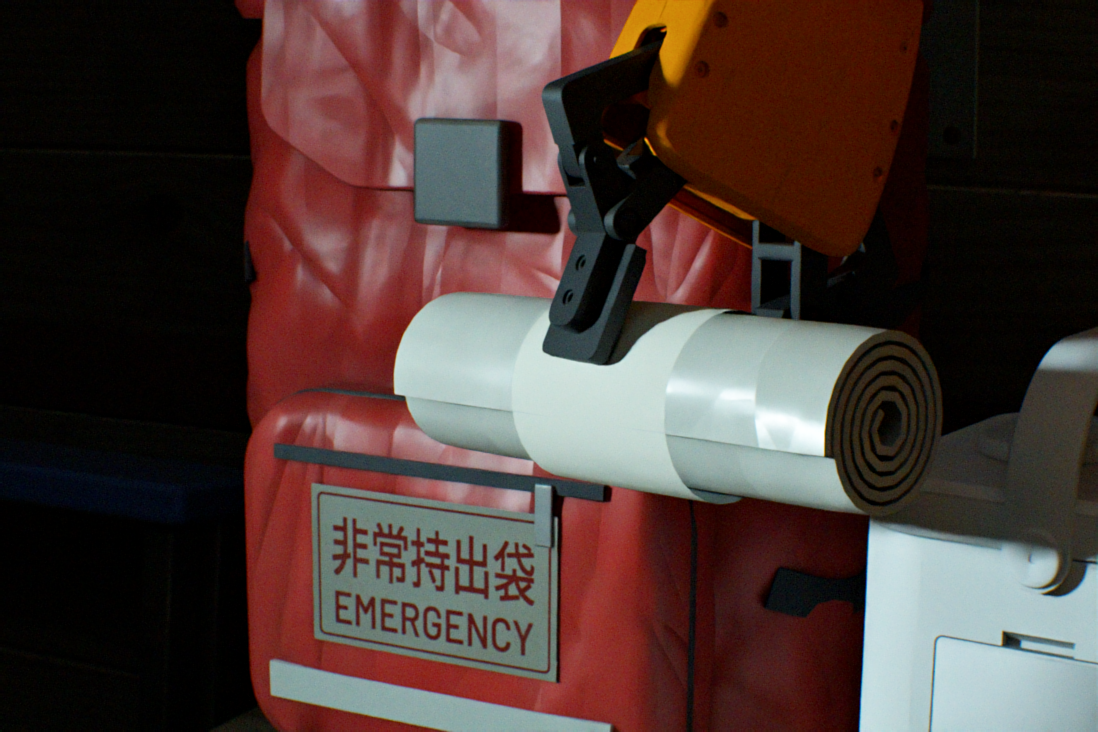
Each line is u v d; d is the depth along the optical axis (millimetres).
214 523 1246
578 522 831
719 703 860
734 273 828
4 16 1350
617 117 706
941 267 1104
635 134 702
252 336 954
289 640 912
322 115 894
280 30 898
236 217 1292
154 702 1224
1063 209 1070
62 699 1416
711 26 665
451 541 859
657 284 839
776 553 849
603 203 664
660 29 686
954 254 1099
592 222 669
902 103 711
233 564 1259
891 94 706
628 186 688
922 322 1113
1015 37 1067
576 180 673
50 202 1355
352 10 879
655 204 668
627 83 667
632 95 669
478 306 727
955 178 1094
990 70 1075
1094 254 1066
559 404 676
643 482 667
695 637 841
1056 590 656
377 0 873
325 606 895
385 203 899
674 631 831
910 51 711
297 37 895
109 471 1243
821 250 703
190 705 1244
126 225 1330
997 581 668
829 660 873
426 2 861
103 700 1399
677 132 662
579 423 670
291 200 921
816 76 685
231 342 1304
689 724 843
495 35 848
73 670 1407
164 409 1335
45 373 1374
